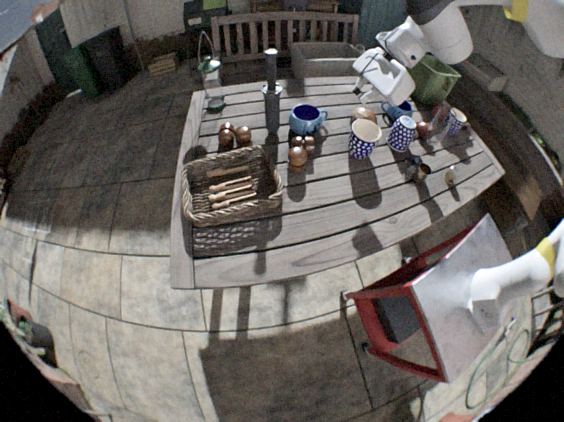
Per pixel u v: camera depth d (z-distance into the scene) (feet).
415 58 1.092
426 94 2.469
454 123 2.000
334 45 4.829
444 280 1.069
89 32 6.049
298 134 2.076
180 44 8.776
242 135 1.782
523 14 0.294
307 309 2.620
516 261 0.619
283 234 1.362
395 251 3.275
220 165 1.715
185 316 2.329
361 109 2.087
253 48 4.740
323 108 2.393
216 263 1.182
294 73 4.831
